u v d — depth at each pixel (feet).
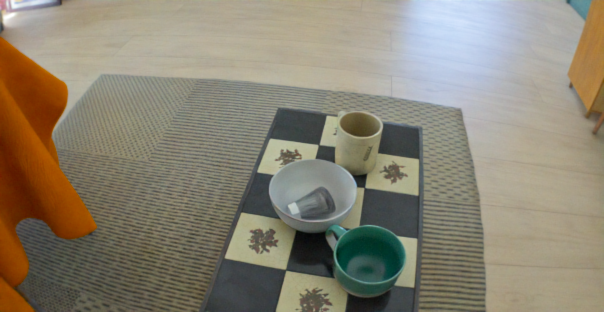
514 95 5.873
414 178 2.773
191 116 5.283
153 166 4.625
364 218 2.529
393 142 3.031
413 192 2.682
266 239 2.414
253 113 5.326
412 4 8.273
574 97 5.990
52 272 3.521
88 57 6.625
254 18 7.488
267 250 2.359
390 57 6.480
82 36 7.316
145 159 4.707
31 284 3.387
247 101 5.513
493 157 4.834
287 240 2.411
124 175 4.515
